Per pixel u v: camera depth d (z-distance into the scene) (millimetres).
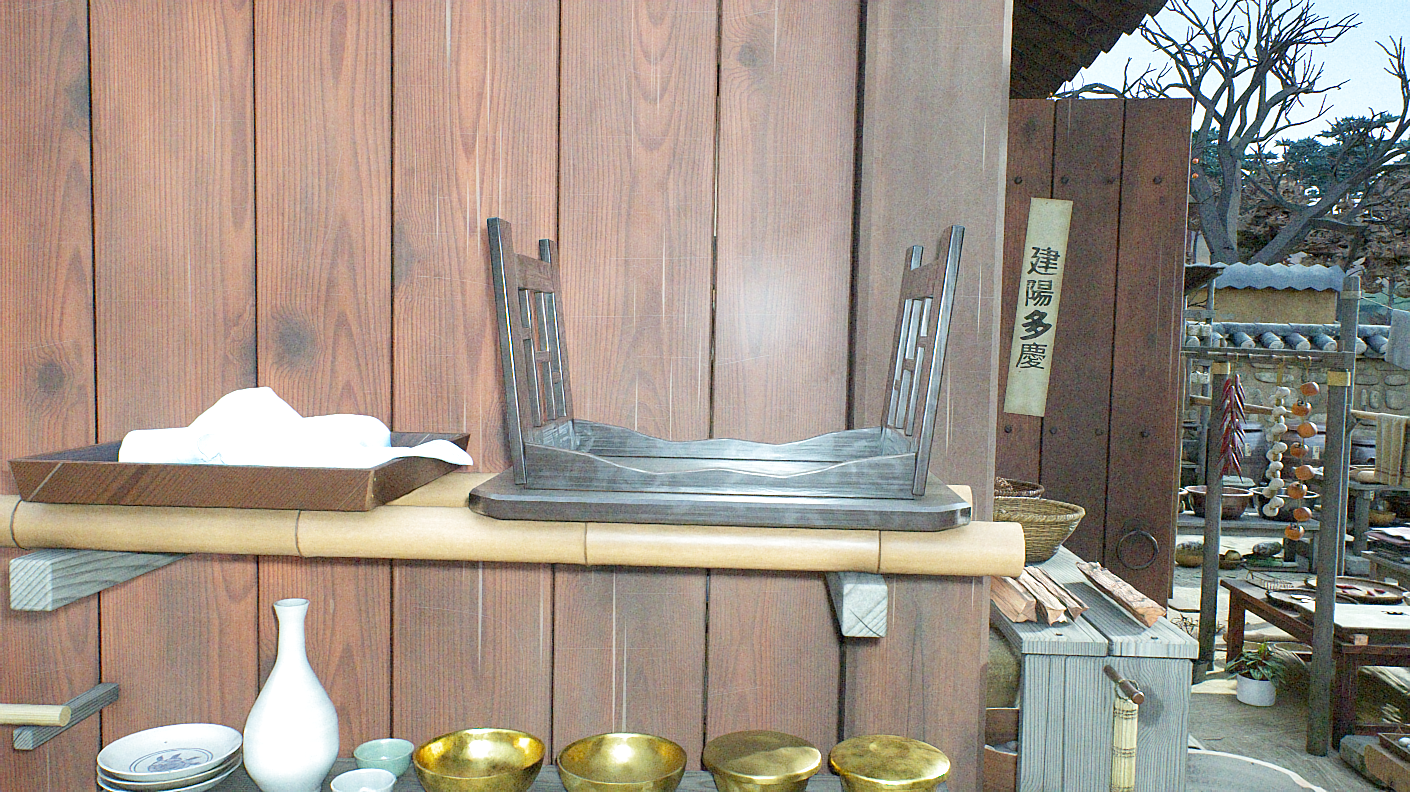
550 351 1185
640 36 1394
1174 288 2690
